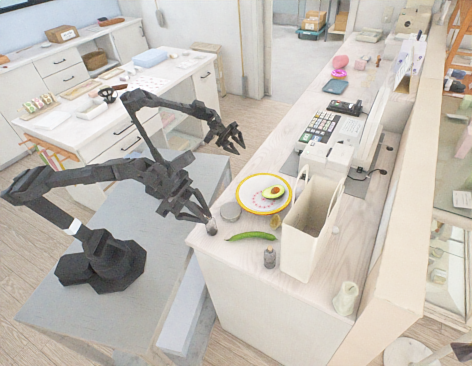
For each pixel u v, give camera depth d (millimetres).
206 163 1374
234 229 991
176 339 1345
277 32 5506
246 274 897
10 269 1943
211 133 1112
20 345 1583
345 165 1020
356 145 1209
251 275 881
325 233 779
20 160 2858
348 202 1057
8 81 2539
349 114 1494
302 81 3868
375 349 795
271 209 1034
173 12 3315
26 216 2296
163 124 2342
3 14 2653
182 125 2850
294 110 1559
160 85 2104
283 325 1046
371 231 958
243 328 1364
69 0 3121
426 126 1068
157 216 1144
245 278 922
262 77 3399
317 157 1088
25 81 2657
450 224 1100
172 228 1097
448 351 1130
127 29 3443
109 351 1541
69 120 1795
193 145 2755
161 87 2081
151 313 862
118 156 1926
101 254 864
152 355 826
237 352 1511
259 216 1028
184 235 1070
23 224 2235
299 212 832
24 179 679
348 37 2409
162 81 2156
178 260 993
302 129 1421
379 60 1895
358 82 1775
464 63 2405
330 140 1243
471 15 1453
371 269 799
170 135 2901
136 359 1378
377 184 1118
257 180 1120
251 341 1460
